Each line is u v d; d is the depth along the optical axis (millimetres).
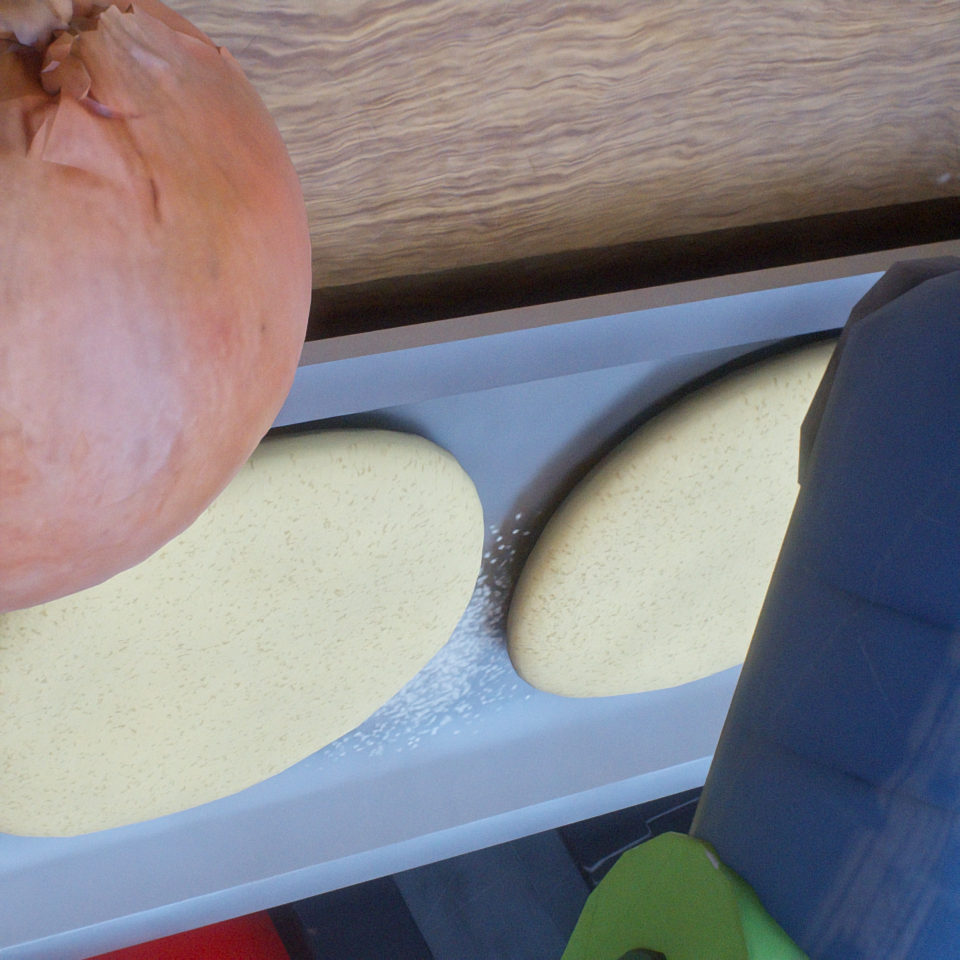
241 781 456
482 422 421
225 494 381
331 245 366
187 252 246
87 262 239
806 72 383
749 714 87
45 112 238
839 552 84
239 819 486
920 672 82
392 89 343
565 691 492
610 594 462
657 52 362
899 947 83
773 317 397
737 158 394
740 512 455
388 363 359
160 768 437
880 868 83
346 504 395
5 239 236
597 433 441
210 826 483
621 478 437
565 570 450
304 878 492
